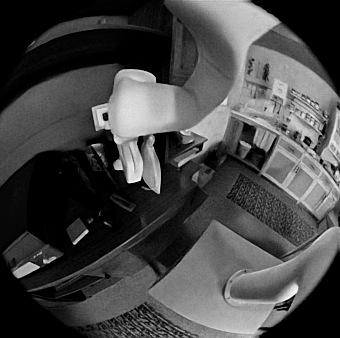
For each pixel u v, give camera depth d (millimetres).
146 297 526
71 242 209
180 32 379
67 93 274
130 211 318
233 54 50
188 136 726
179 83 511
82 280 281
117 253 254
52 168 367
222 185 1493
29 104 152
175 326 296
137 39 176
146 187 391
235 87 1351
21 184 142
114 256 251
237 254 259
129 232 270
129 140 268
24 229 73
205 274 224
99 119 449
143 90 106
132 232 271
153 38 180
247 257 244
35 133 236
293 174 1115
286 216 1031
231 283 184
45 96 200
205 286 196
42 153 300
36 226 115
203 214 1163
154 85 117
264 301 55
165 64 254
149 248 435
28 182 156
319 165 650
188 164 967
